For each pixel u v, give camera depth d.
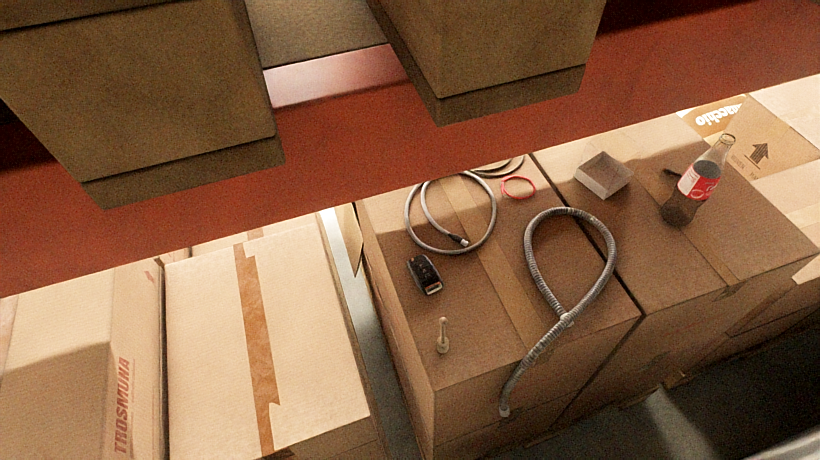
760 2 0.375
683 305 0.838
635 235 0.912
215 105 0.224
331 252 1.862
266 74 0.322
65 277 0.346
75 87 0.196
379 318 1.666
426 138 0.364
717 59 0.412
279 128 0.310
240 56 0.210
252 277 1.117
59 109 0.201
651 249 0.892
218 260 1.150
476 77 0.264
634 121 0.440
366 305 1.874
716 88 0.445
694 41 0.384
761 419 1.588
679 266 0.868
